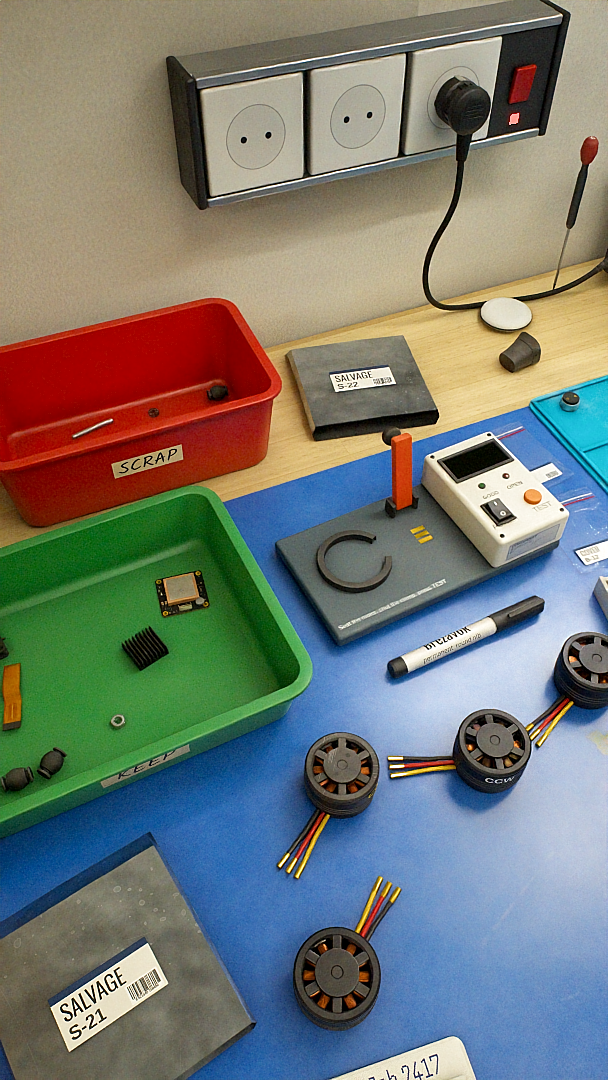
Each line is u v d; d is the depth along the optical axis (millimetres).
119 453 681
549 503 667
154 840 539
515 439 787
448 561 673
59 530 643
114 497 721
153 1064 447
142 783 570
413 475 757
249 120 652
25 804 503
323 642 642
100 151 672
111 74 635
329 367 827
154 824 552
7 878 529
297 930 510
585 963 498
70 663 626
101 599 664
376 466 764
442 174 821
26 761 576
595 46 789
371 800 552
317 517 725
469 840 545
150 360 794
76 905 500
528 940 506
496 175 848
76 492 697
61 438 785
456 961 498
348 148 704
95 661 627
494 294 942
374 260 862
